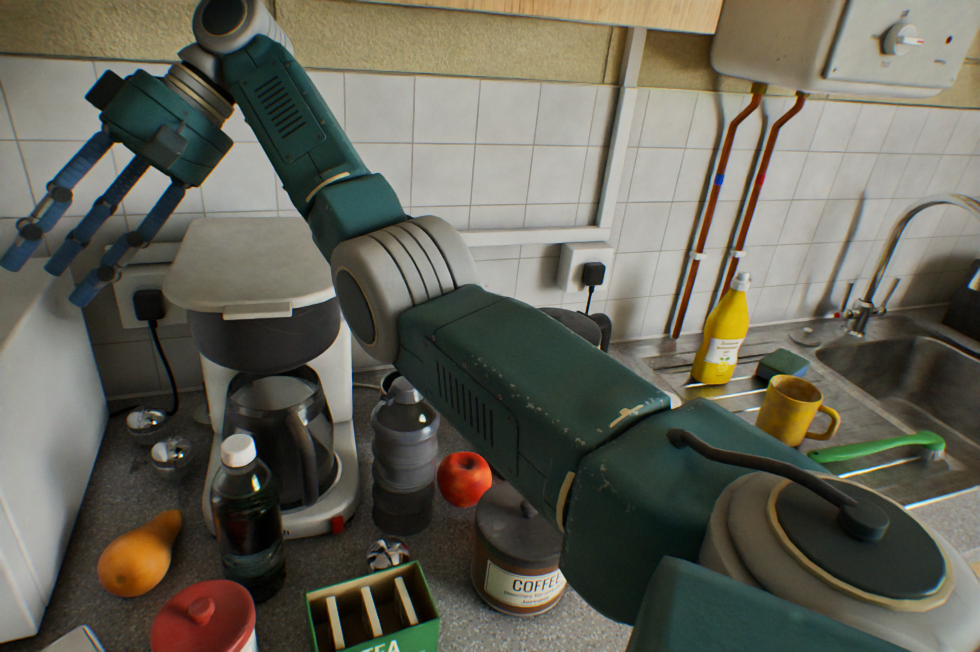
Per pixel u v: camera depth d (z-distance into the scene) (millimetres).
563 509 290
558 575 627
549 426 292
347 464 774
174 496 750
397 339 413
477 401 345
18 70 679
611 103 951
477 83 864
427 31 815
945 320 1430
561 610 655
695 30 602
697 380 1101
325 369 789
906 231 1356
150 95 498
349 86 808
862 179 1226
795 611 142
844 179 1209
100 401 814
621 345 1200
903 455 964
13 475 541
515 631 628
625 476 253
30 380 595
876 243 1341
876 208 1284
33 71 684
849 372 1329
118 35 701
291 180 483
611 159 982
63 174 496
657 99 976
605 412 291
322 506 707
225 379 756
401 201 913
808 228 1242
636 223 1084
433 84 844
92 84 708
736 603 141
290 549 695
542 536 622
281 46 513
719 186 1077
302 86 500
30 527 566
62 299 703
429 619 600
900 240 1365
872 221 1300
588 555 271
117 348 874
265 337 567
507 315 369
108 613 605
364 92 818
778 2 802
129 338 873
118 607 612
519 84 886
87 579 637
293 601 636
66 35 685
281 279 589
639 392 305
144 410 804
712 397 1063
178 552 677
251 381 729
